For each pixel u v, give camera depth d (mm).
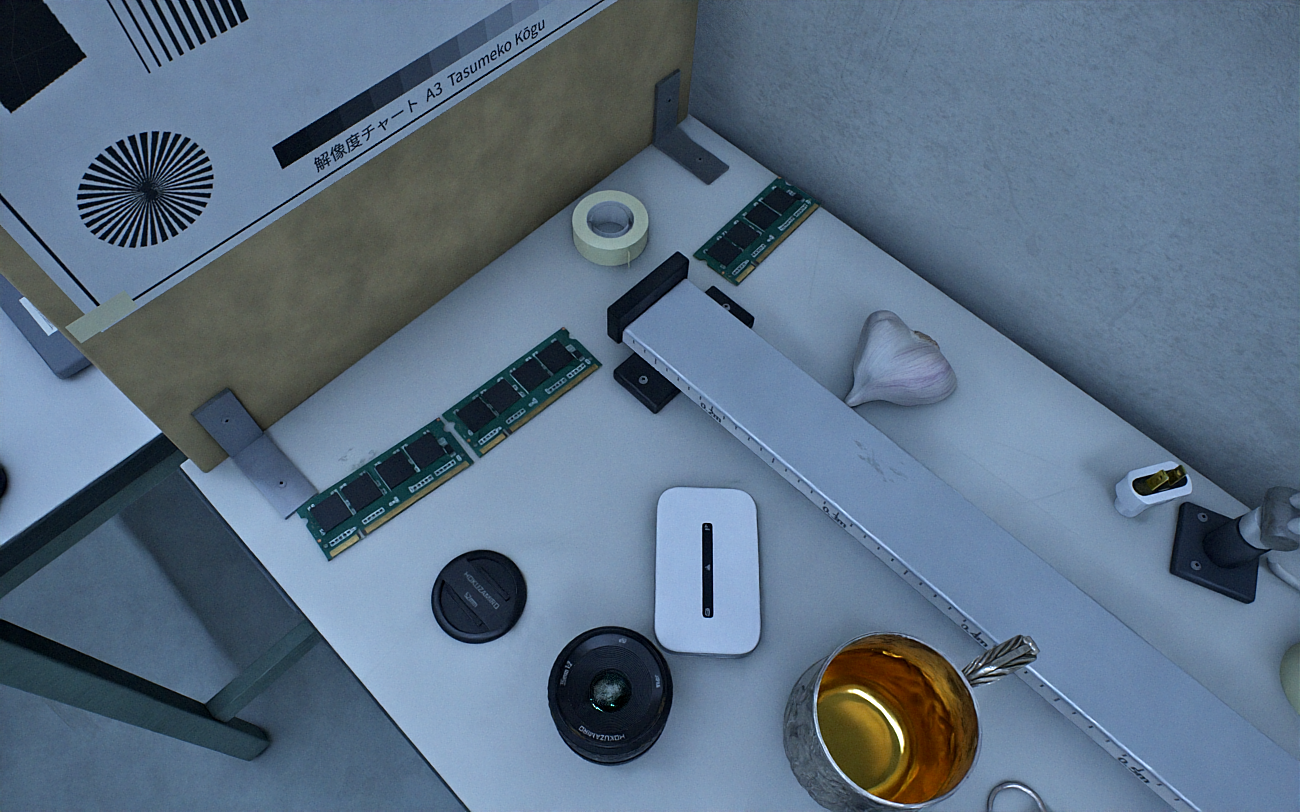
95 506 625
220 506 539
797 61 609
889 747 471
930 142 570
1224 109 427
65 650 767
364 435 564
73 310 401
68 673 752
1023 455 568
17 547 594
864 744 472
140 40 345
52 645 749
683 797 466
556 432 568
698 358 563
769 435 537
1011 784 470
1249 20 395
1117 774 476
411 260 562
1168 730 459
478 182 561
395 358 592
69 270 386
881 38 546
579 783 468
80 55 332
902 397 557
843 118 612
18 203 350
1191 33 416
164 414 487
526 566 525
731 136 713
